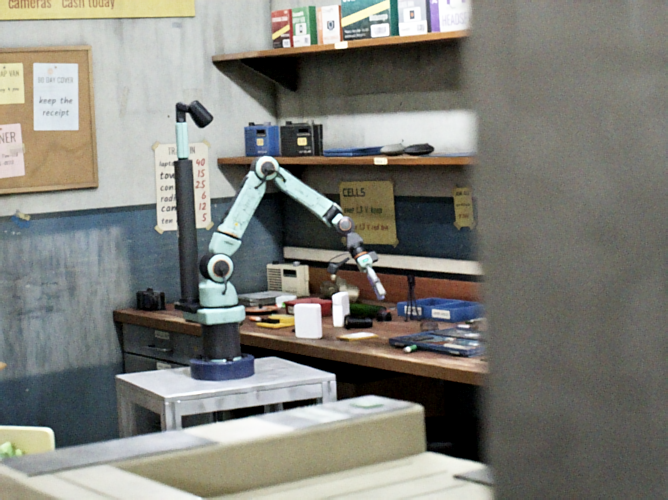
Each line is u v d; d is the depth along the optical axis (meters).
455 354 4.049
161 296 5.306
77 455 1.178
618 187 0.292
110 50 5.432
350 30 4.985
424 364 3.978
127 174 5.439
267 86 5.773
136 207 5.450
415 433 1.305
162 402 3.954
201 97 5.619
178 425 3.943
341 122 5.457
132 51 5.478
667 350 0.283
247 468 1.214
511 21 0.316
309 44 5.172
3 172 5.170
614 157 0.293
